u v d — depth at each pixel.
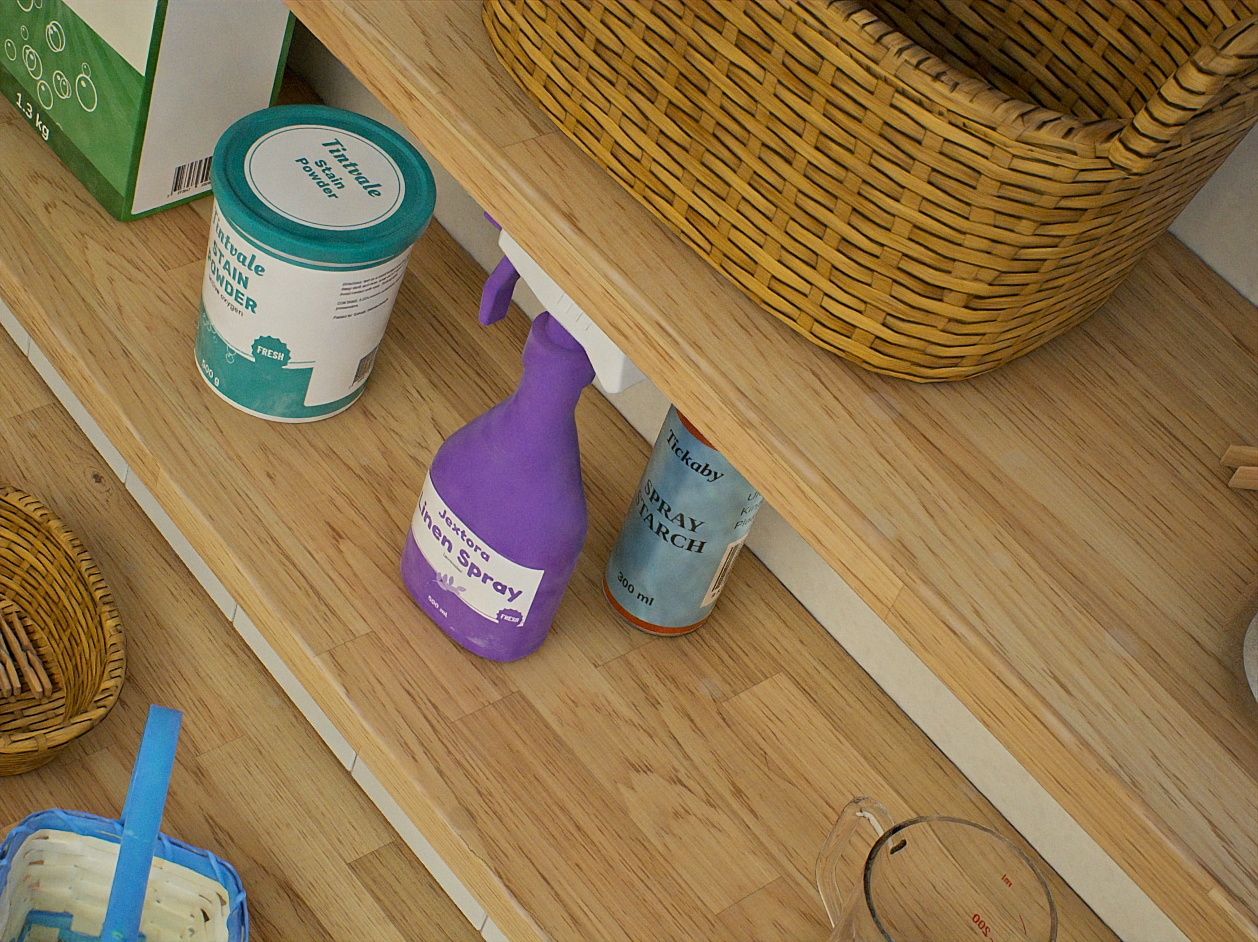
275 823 1.530
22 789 1.491
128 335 1.165
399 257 1.096
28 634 1.573
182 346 1.170
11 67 1.251
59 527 1.549
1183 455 0.812
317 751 1.582
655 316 0.788
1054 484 0.781
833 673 1.132
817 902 1.030
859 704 1.122
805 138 0.742
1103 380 0.829
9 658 1.541
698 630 1.128
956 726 1.106
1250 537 0.790
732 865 1.032
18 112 1.264
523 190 0.820
